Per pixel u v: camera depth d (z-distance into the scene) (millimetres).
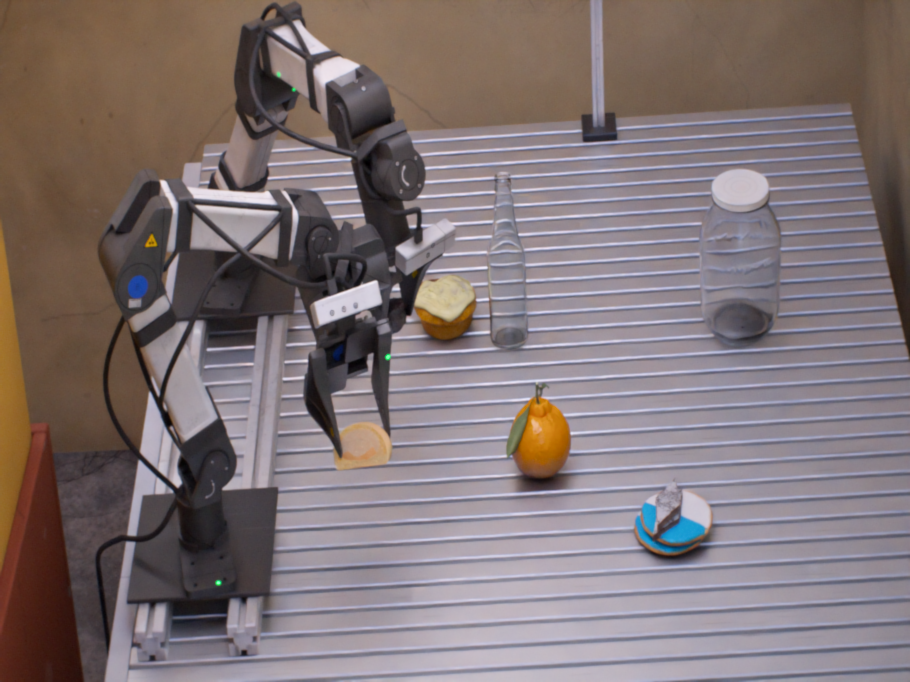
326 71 3359
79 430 4986
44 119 4682
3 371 3251
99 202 4757
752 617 3245
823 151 4087
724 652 3199
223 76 4635
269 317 3768
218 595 3271
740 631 3232
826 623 3228
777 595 3274
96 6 4578
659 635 3235
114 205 4760
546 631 3251
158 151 4707
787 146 4112
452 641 3248
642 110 4649
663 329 3741
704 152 4117
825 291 3788
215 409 3300
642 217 3974
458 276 3795
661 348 3705
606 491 3467
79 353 4907
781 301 3776
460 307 3727
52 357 4912
